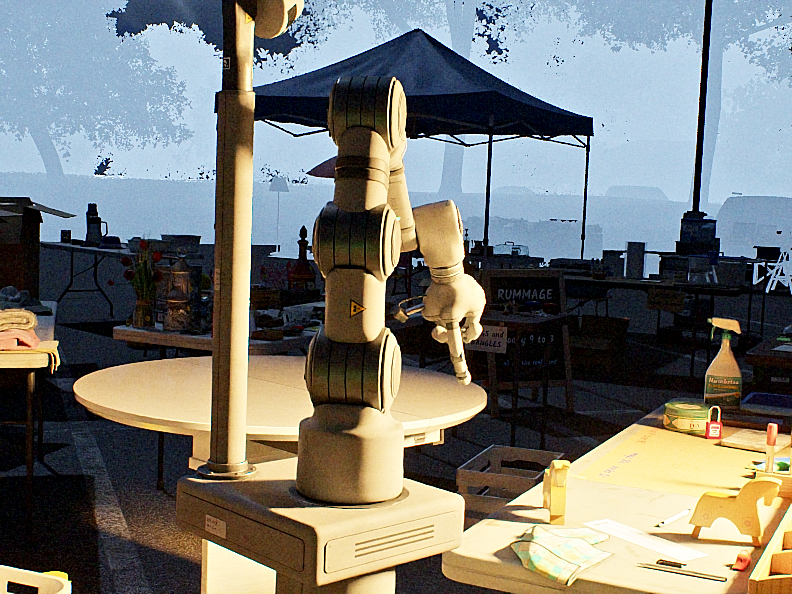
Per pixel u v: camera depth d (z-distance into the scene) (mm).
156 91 37550
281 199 35770
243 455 1668
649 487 2355
